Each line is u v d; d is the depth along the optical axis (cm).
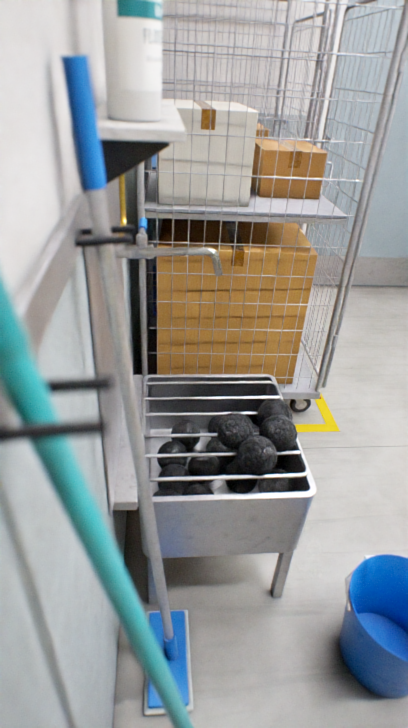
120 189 109.5
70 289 57.7
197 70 255.8
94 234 55.3
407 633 127.7
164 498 106.1
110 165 66.2
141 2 56.6
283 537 118.0
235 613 130.8
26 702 37.9
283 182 170.8
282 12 244.2
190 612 130.4
